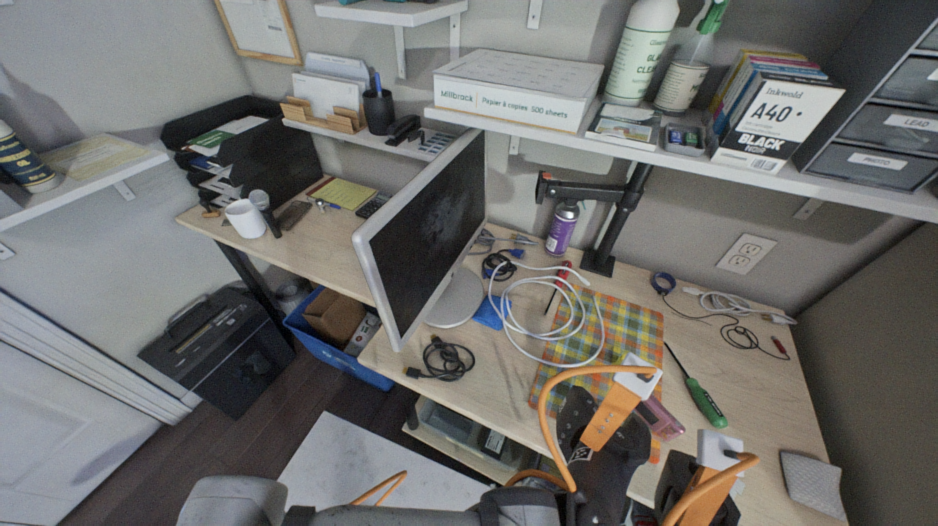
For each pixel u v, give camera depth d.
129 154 0.760
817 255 0.726
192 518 0.213
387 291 0.527
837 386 0.651
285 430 1.291
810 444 0.602
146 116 0.913
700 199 0.754
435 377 0.669
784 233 0.726
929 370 0.514
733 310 0.800
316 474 0.645
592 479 0.327
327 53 0.925
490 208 1.041
